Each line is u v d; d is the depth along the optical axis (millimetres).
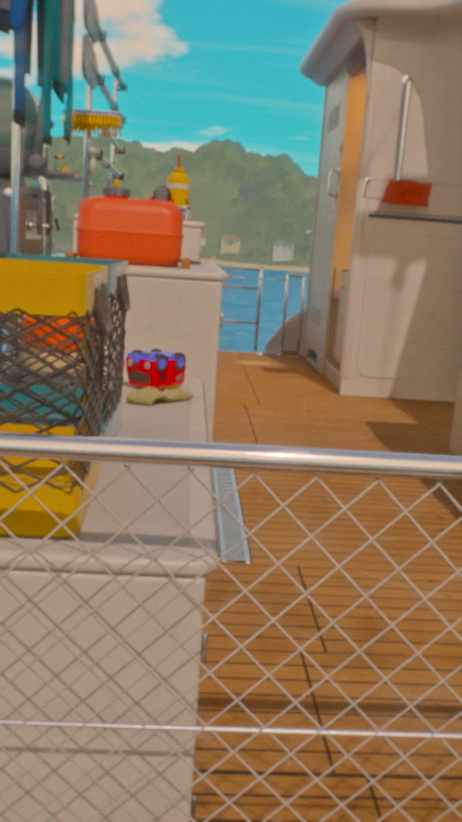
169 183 4097
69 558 868
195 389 1888
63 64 1574
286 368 5531
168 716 920
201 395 1823
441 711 1469
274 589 1948
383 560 2180
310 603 1894
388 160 4355
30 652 894
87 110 2970
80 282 849
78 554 873
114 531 939
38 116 2395
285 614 1819
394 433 3745
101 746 924
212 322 2063
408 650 1690
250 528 2357
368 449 3405
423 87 4281
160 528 960
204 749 1312
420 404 4527
